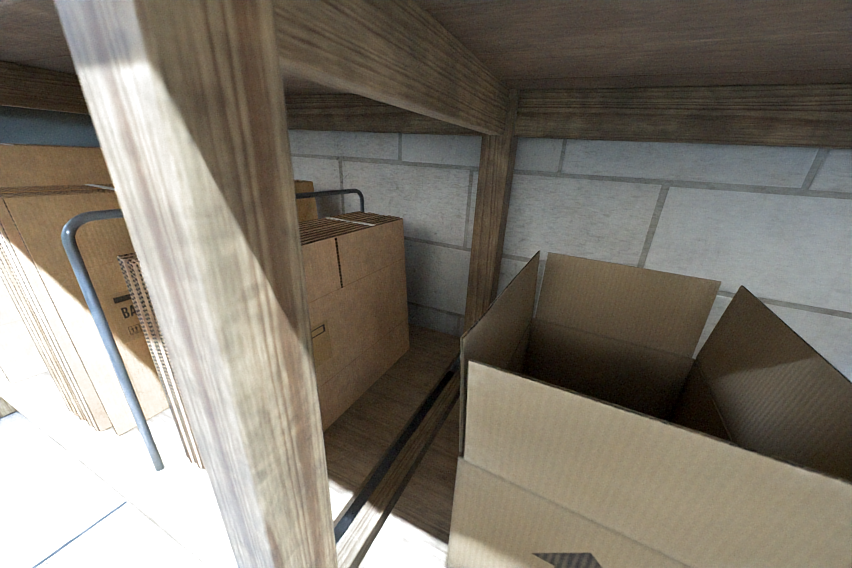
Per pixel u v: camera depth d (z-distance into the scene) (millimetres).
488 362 395
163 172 158
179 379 232
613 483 267
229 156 172
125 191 178
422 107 375
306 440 280
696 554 260
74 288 521
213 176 167
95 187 584
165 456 569
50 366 591
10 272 511
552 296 653
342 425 656
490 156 729
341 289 626
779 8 291
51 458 728
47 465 712
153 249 186
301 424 270
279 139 197
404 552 453
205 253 171
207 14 150
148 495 505
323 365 609
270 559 276
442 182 899
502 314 427
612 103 621
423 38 344
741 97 545
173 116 146
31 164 690
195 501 500
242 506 263
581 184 756
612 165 717
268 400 232
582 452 268
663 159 676
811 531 209
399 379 801
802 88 513
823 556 212
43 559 556
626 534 287
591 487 281
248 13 166
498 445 313
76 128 995
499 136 707
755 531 227
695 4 293
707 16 314
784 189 616
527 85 639
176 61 143
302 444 276
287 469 266
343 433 638
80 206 515
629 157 699
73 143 996
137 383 616
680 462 230
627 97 608
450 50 403
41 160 702
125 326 587
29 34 512
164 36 138
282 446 255
